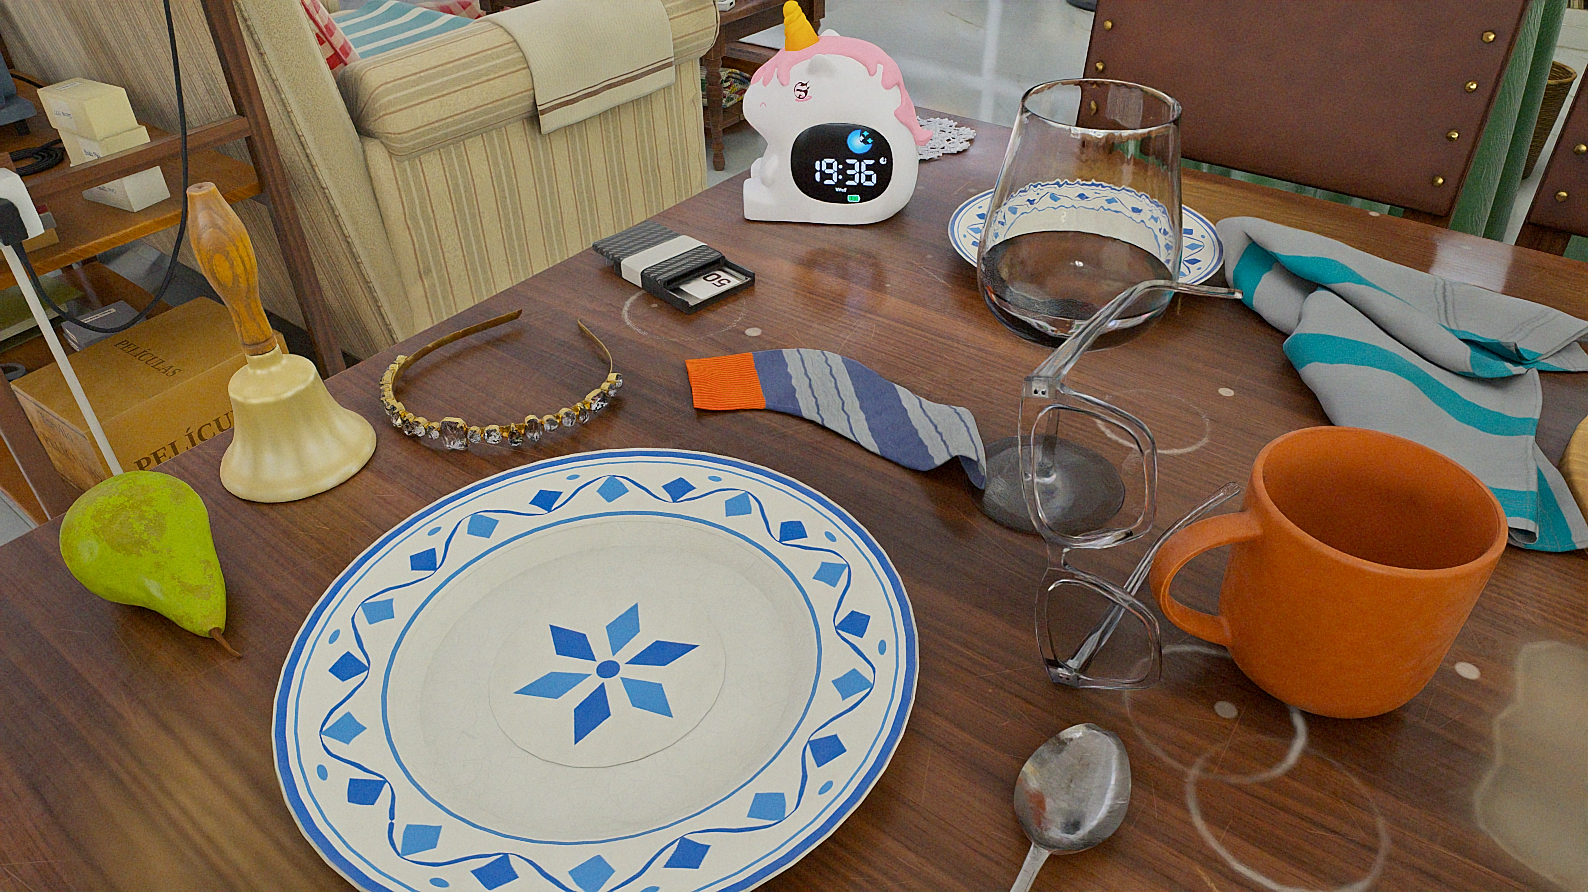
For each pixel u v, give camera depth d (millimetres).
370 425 598
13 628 480
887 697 409
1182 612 425
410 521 498
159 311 1976
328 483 556
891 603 449
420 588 471
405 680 437
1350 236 771
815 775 384
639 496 519
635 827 383
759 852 357
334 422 566
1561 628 457
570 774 404
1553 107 2583
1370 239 767
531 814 390
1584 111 838
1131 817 389
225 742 426
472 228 1740
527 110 1727
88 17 1648
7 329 1875
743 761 408
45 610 489
